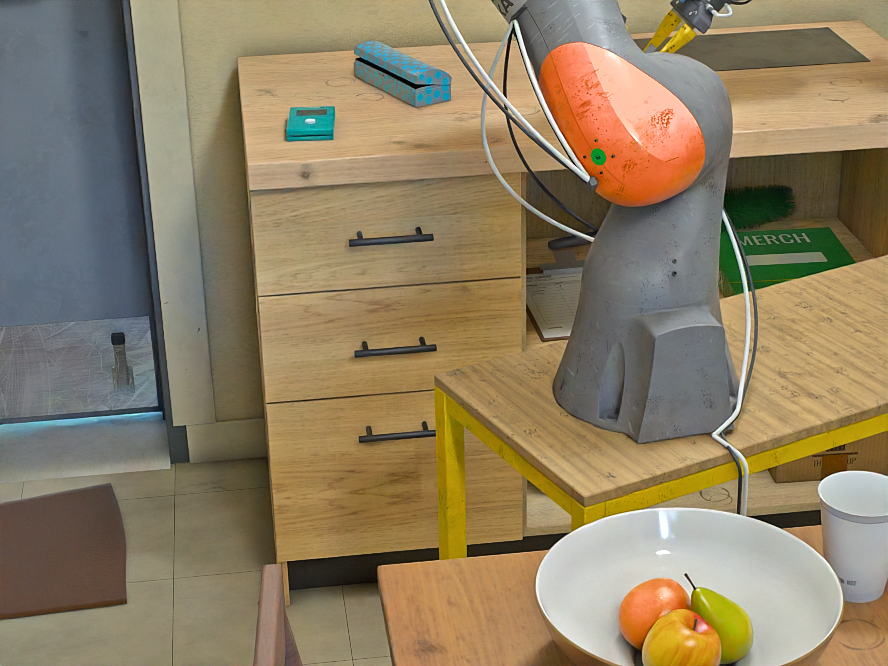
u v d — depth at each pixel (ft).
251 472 11.662
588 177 6.610
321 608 10.190
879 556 5.718
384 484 9.886
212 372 11.548
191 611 10.193
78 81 11.186
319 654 9.779
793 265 10.463
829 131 9.192
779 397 7.312
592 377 7.105
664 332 6.778
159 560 10.701
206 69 10.681
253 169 8.855
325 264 9.270
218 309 11.363
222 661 9.740
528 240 11.308
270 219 9.121
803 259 10.543
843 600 5.281
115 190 11.526
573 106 6.619
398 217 9.212
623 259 6.963
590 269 7.075
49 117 11.260
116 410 12.203
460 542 7.884
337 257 9.262
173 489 11.482
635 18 10.907
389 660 9.712
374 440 9.594
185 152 10.860
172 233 11.074
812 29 10.840
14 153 11.329
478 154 8.983
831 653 5.565
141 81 10.634
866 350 7.699
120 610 10.220
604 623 5.580
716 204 7.010
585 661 5.108
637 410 6.964
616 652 5.486
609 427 7.073
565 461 6.861
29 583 10.469
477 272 9.407
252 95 9.888
